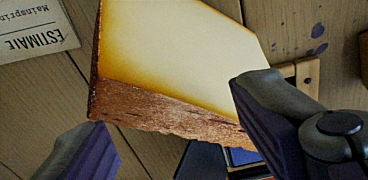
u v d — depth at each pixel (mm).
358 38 225
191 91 107
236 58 153
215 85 119
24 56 207
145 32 123
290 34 217
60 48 205
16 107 242
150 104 99
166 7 154
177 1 168
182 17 155
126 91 95
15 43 200
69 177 57
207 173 253
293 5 202
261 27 211
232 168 318
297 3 201
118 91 94
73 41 202
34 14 187
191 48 133
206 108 104
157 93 96
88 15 194
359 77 253
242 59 157
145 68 104
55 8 186
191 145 217
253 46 186
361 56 228
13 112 246
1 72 218
